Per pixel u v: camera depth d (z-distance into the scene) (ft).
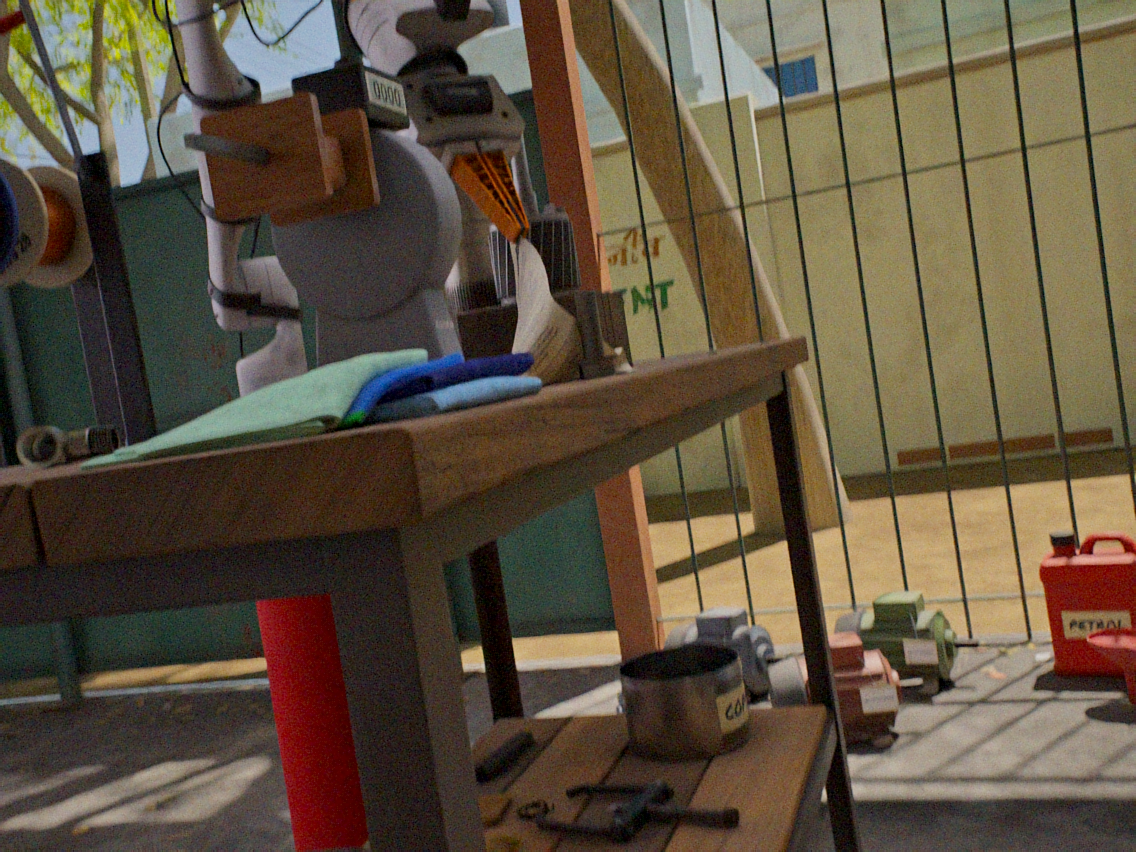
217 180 2.407
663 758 5.001
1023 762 6.632
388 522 1.549
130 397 2.697
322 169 2.325
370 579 1.677
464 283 4.321
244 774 8.605
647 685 4.997
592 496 9.969
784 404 5.479
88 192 2.676
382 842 1.713
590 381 2.594
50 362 11.720
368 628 1.686
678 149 13.804
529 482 2.199
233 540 1.635
